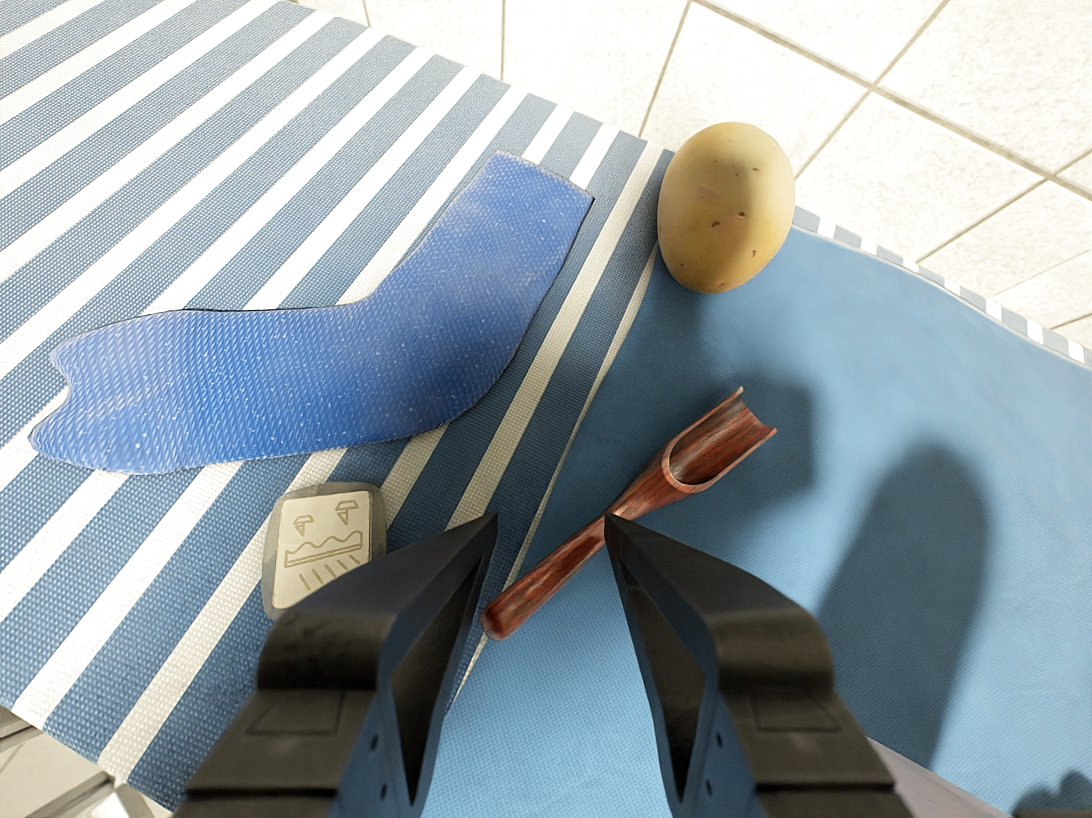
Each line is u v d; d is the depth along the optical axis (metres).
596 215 0.215
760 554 0.169
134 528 0.134
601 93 0.363
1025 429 0.219
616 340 0.192
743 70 0.308
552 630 0.145
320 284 0.175
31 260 0.157
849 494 0.186
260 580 0.136
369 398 0.158
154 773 0.116
